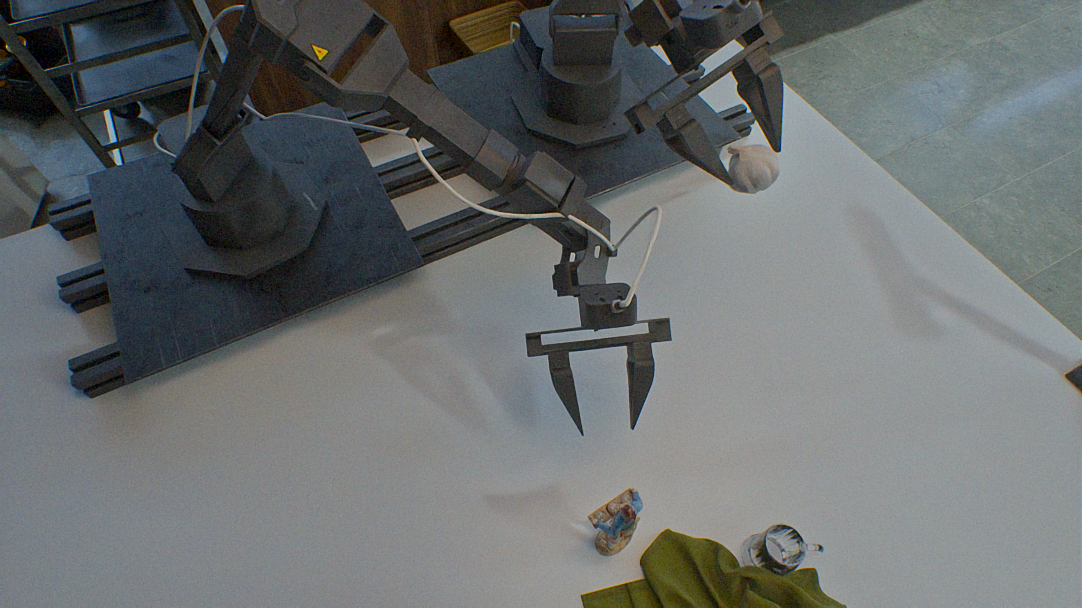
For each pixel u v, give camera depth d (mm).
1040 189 2096
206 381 771
